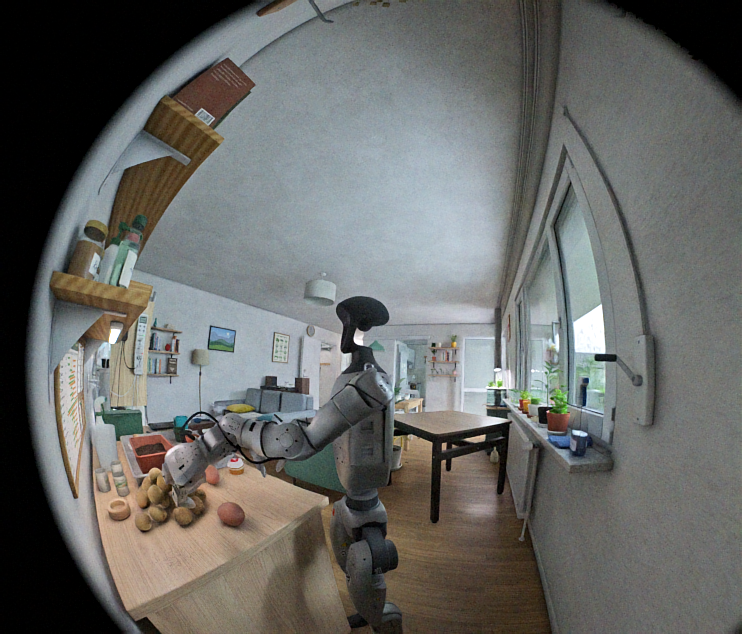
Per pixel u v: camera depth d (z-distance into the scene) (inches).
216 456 11.51
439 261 99.49
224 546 9.97
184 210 35.23
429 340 224.88
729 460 5.62
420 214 65.83
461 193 54.99
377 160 41.85
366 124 30.19
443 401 219.29
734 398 6.10
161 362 74.59
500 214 63.09
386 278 119.04
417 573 39.06
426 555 45.79
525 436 58.40
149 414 64.08
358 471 18.79
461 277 116.20
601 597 13.70
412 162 43.33
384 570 16.45
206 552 8.25
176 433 24.66
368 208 61.48
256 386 156.40
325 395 278.69
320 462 67.05
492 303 155.70
